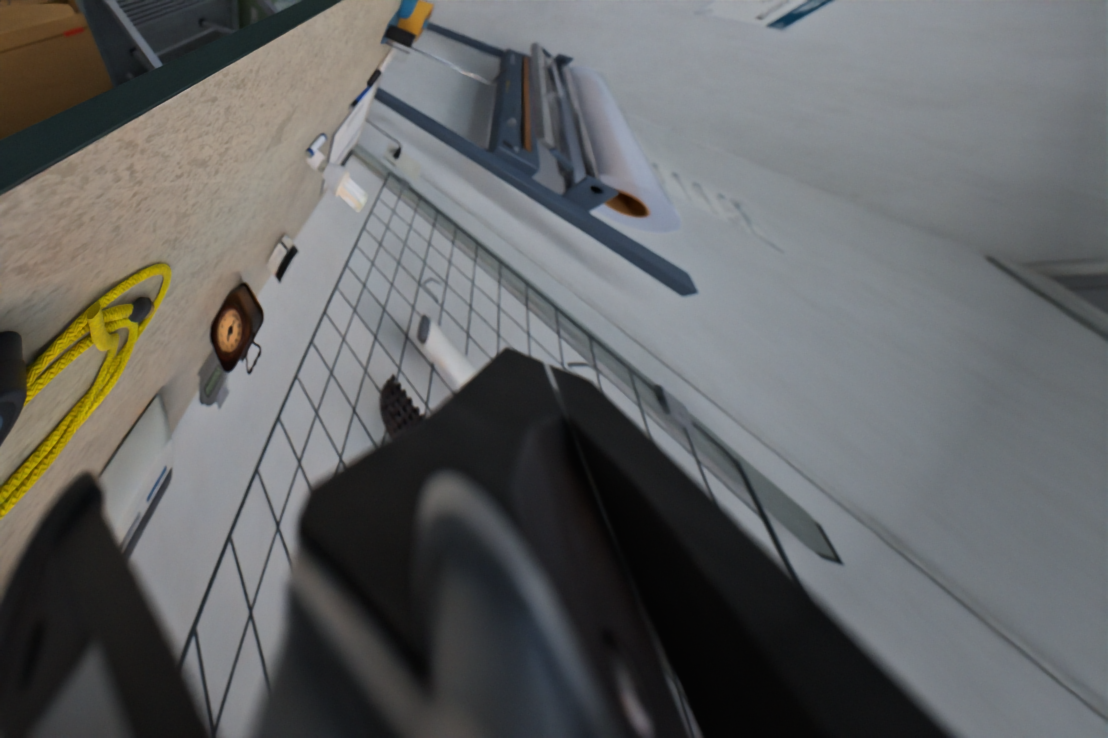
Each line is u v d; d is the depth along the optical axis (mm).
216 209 253
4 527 195
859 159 916
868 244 848
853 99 883
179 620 371
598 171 685
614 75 1183
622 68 1159
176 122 162
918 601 459
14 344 129
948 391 630
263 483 403
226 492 424
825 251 812
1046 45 743
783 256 784
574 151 778
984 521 522
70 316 160
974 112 806
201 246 260
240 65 190
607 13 1131
